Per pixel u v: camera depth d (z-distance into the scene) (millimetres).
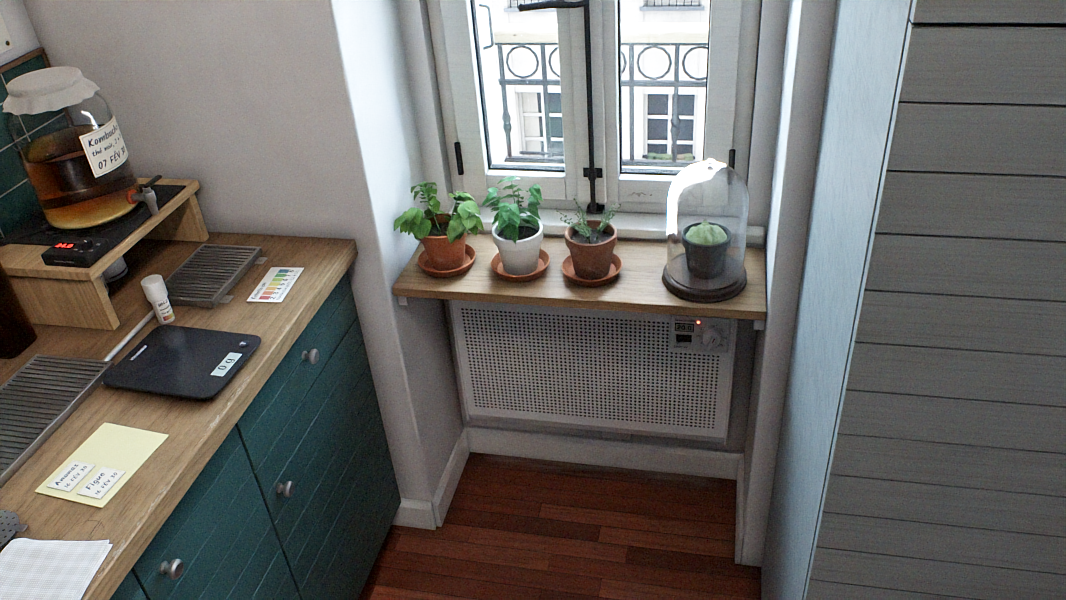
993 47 732
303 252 1719
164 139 1715
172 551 1252
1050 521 1025
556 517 2252
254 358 1430
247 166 1710
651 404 2123
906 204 832
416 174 1937
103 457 1248
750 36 1685
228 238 1791
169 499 1193
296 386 1600
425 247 1834
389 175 1781
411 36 1793
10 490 1205
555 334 2058
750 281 1753
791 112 1413
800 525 1317
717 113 1768
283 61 1557
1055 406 930
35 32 1633
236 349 1425
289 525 1607
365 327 1895
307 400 1648
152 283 1487
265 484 1509
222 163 1719
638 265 1834
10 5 1572
